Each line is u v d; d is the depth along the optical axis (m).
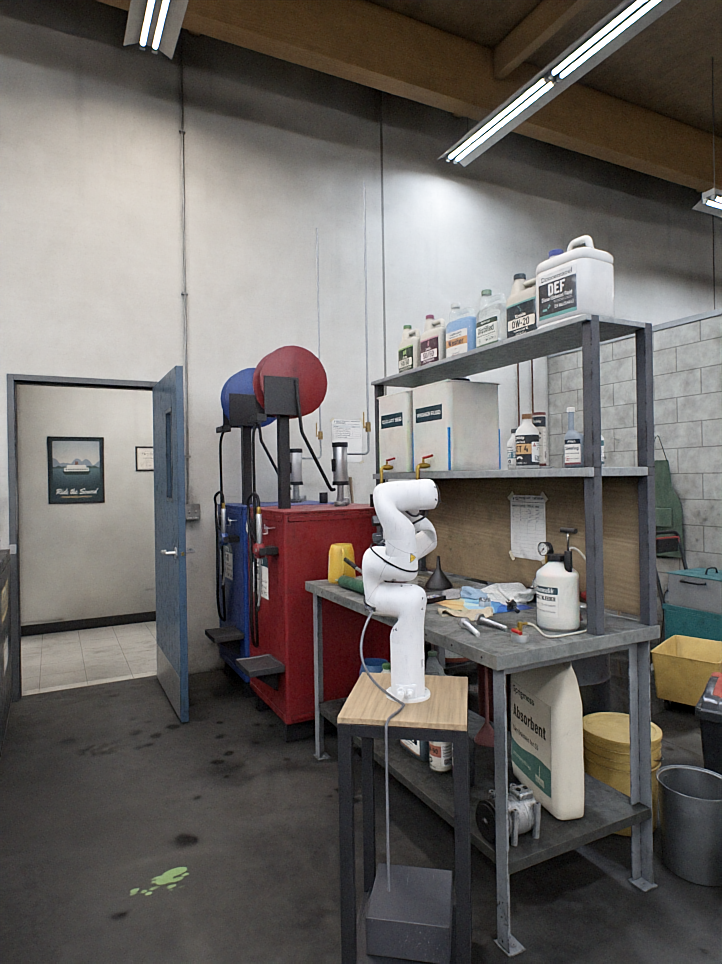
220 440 4.165
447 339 2.821
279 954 1.812
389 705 1.633
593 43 3.951
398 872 1.796
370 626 3.434
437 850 2.303
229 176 4.624
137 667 4.634
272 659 3.342
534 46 4.687
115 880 2.161
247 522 3.375
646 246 6.758
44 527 5.725
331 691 3.321
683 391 4.773
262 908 2.007
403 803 2.639
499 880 1.828
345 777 1.557
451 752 2.363
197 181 4.514
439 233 5.497
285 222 4.827
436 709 1.600
